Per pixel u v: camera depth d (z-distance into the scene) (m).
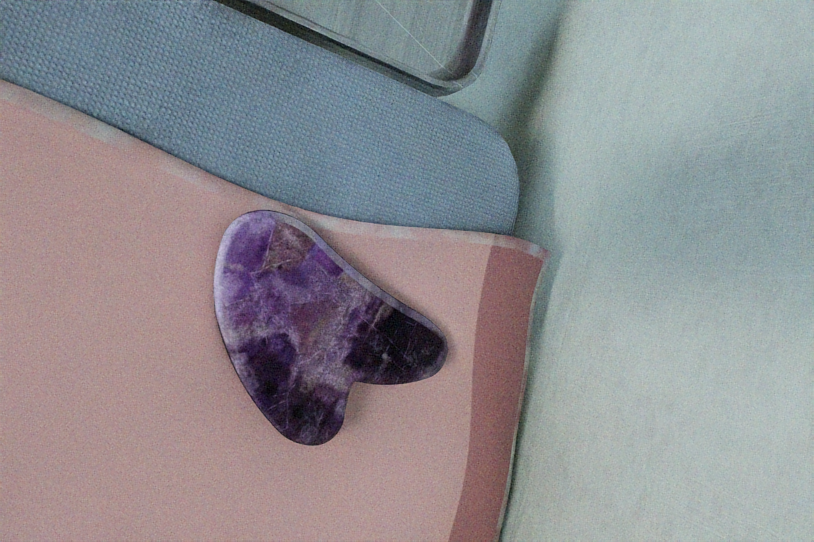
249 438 0.164
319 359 0.164
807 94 0.158
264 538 0.168
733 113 0.178
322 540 0.176
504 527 0.224
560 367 0.218
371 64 0.193
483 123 0.198
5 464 0.138
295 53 0.166
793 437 0.140
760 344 0.153
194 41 0.153
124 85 0.147
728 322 0.163
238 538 0.164
